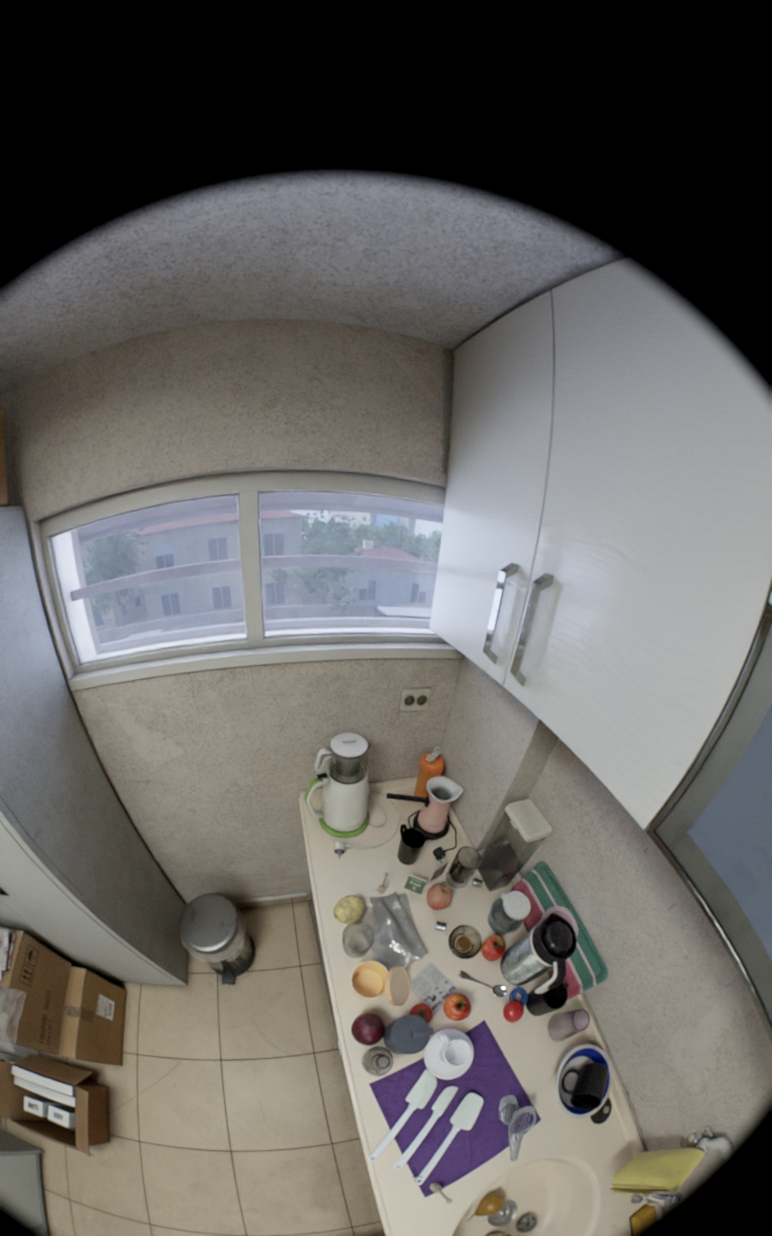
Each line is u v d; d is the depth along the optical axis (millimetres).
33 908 662
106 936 811
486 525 536
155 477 500
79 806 753
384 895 890
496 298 167
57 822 634
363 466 586
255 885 1541
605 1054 378
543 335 176
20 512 392
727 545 119
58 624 650
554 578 404
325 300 249
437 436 548
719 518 115
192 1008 1171
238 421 467
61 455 373
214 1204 391
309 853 1000
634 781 309
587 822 628
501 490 458
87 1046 696
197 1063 953
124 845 1005
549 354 196
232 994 1265
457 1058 488
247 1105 831
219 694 886
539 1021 545
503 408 356
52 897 633
